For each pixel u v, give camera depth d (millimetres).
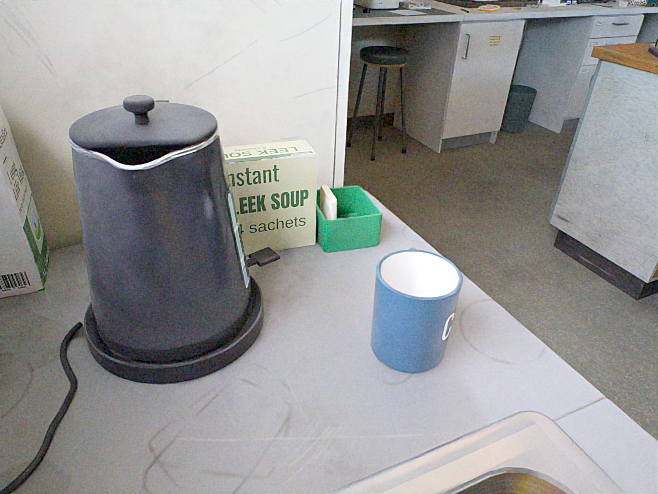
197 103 641
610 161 2061
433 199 2809
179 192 395
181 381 464
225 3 594
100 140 379
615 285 2168
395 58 2936
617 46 2013
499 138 3672
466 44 3020
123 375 462
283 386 466
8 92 547
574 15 3244
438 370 490
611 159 2055
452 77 3103
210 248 433
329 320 546
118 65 580
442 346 477
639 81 1885
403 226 723
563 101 3709
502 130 3794
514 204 2792
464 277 622
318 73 690
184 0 574
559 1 3454
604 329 1932
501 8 3189
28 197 570
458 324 548
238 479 387
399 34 3441
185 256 419
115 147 381
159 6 567
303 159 599
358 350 509
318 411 443
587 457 409
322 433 424
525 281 2180
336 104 731
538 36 3787
